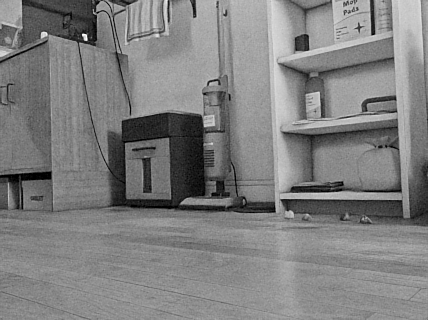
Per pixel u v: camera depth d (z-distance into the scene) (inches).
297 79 62.06
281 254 27.92
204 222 48.83
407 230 36.95
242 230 40.60
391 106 57.00
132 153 78.33
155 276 23.02
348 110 60.80
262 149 72.03
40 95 78.71
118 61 87.72
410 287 19.23
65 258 29.49
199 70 81.42
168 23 75.99
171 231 41.84
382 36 48.66
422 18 56.11
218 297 18.62
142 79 92.12
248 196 73.07
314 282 20.58
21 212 77.66
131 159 78.53
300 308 16.73
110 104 86.09
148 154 75.48
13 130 85.46
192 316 16.24
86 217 61.50
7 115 87.20
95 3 89.26
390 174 49.76
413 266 23.32
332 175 62.29
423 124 52.83
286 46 59.97
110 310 17.39
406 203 45.99
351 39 52.56
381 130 57.82
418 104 51.41
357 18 52.10
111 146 85.72
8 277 24.34
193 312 16.71
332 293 18.63
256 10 73.03
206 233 39.42
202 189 77.59
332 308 16.61
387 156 50.27
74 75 79.91
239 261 26.15
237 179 75.38
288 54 60.30
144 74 91.71
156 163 74.12
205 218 53.39
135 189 77.69
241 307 17.11
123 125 79.54
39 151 78.77
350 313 15.97
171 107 86.28
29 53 81.48
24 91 82.66
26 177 87.80
